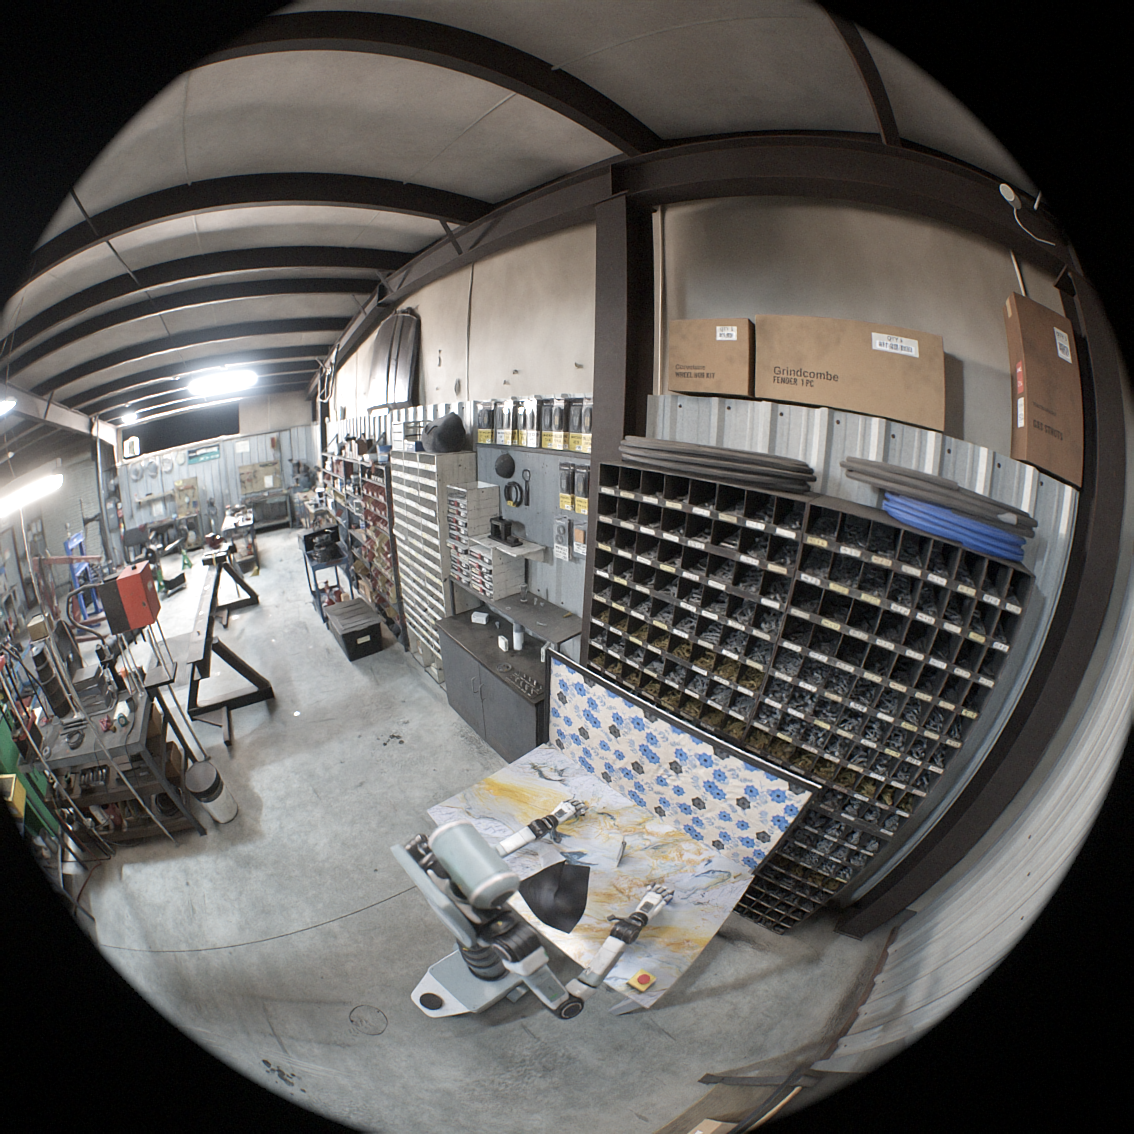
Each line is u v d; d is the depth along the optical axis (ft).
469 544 8.266
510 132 3.722
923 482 2.247
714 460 3.821
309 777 7.035
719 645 4.234
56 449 9.212
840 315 3.397
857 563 3.511
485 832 4.408
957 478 2.525
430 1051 1.737
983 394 2.163
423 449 9.189
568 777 5.477
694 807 4.130
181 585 14.979
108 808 2.405
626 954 2.646
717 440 4.781
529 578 8.424
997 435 2.143
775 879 3.806
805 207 3.050
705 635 4.569
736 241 4.048
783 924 3.533
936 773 2.247
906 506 2.545
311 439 28.081
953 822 2.307
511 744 7.784
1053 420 1.107
